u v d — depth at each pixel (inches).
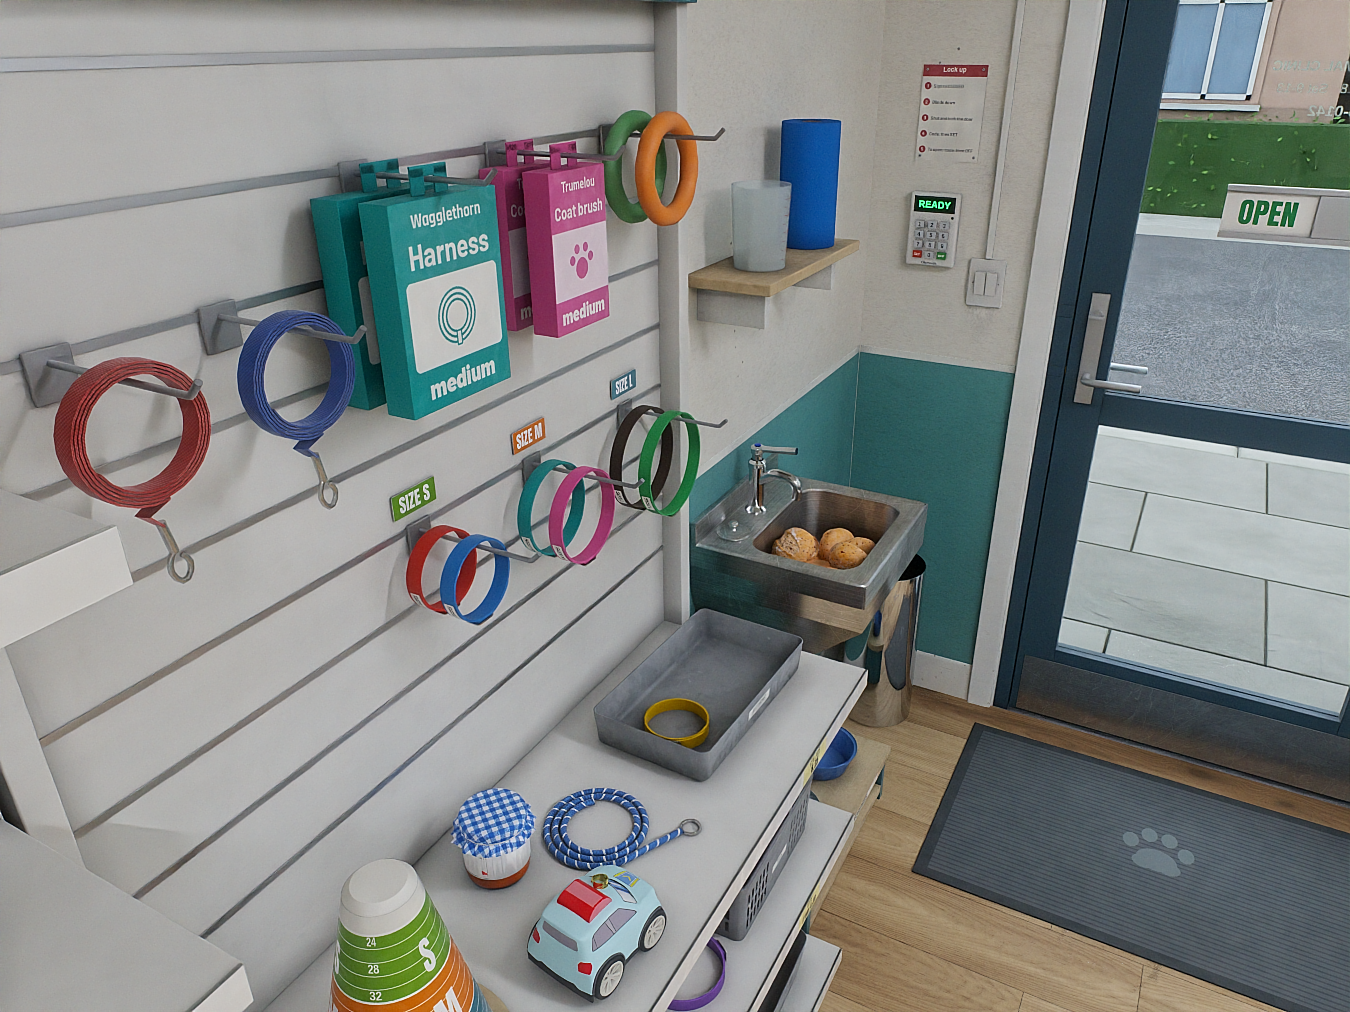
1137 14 80.09
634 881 45.55
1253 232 82.47
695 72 61.51
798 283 77.23
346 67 36.30
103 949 24.74
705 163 65.06
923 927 84.17
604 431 57.88
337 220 34.78
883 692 106.22
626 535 62.90
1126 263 87.59
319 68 35.27
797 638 64.28
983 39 86.14
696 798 54.01
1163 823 94.77
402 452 43.09
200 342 33.28
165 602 34.12
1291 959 80.79
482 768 53.69
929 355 99.45
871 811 96.77
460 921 46.60
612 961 42.31
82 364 29.90
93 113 28.70
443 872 49.34
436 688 48.64
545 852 50.51
